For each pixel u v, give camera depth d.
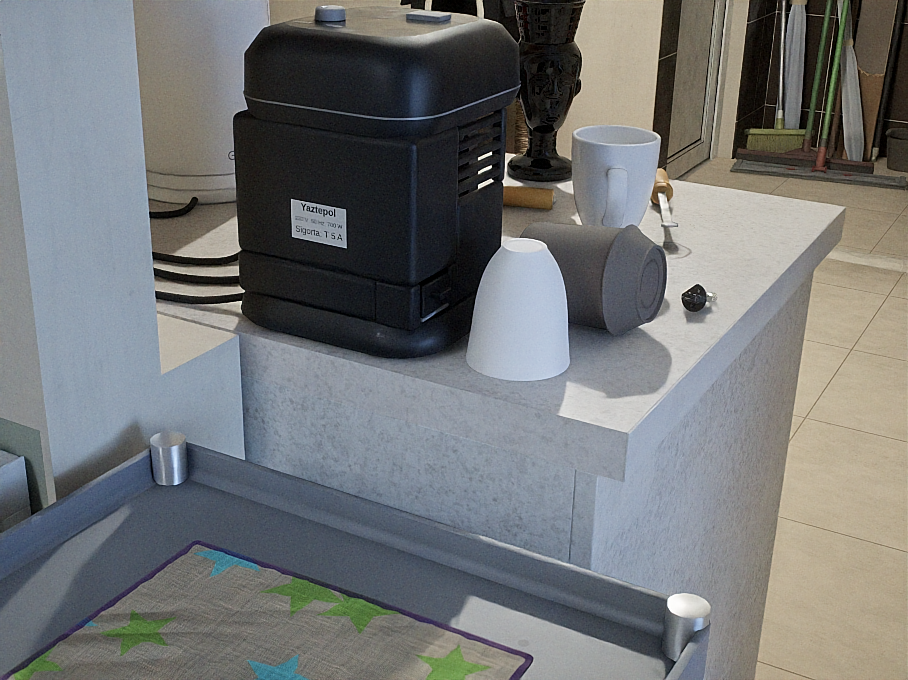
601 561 0.900
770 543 1.474
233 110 1.267
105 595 0.729
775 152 5.057
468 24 0.931
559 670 0.674
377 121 0.860
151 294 0.872
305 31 0.889
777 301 1.140
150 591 0.732
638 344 0.972
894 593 2.231
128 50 0.802
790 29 5.128
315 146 0.895
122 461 0.882
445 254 0.928
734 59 4.994
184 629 0.699
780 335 1.277
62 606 0.718
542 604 0.730
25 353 0.795
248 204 0.945
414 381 0.906
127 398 0.873
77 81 0.769
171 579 0.744
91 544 0.780
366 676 0.664
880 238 4.177
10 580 0.742
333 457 0.972
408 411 0.918
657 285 0.981
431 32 0.888
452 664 0.675
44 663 0.668
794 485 2.591
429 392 0.902
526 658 0.681
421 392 0.906
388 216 0.883
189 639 0.691
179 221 1.241
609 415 0.854
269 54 0.890
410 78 0.849
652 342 0.976
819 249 1.260
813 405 2.953
